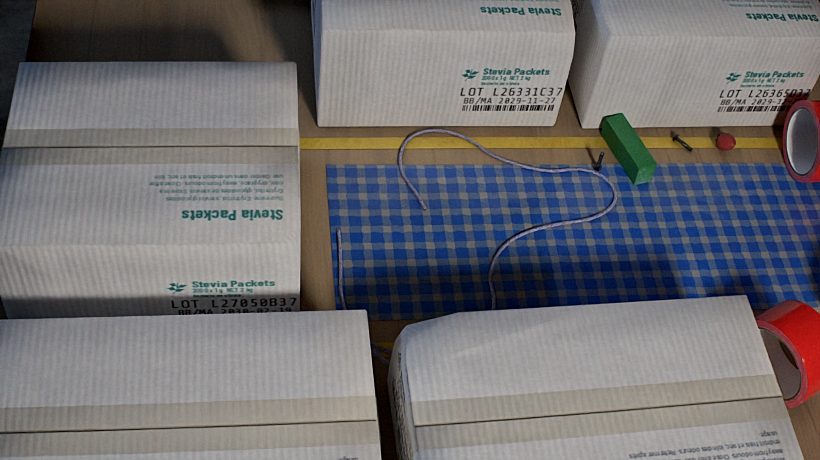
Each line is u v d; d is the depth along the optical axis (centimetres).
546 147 136.7
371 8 125.4
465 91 132.3
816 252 130.6
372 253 124.1
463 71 129.6
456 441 97.0
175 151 109.6
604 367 103.2
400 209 128.4
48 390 96.0
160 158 108.9
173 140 110.5
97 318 101.0
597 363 103.4
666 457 98.0
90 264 103.7
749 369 104.6
